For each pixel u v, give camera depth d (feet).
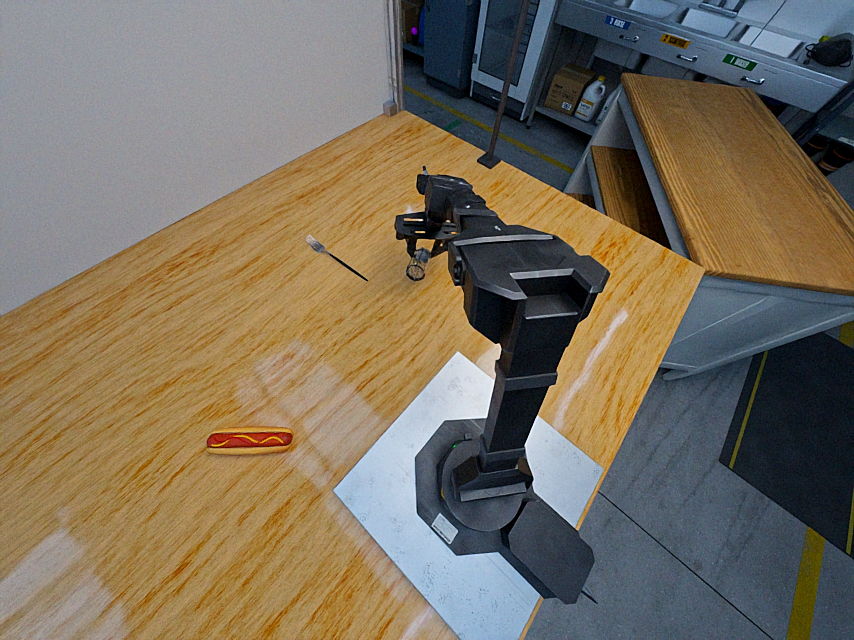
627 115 4.286
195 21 1.906
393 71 3.170
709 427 4.787
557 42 7.098
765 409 4.949
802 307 2.912
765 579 3.836
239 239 2.469
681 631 3.560
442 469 1.428
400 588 1.423
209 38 2.005
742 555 3.957
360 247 2.476
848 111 6.057
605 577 3.795
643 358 2.076
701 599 3.716
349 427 1.776
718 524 4.126
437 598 1.372
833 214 3.028
